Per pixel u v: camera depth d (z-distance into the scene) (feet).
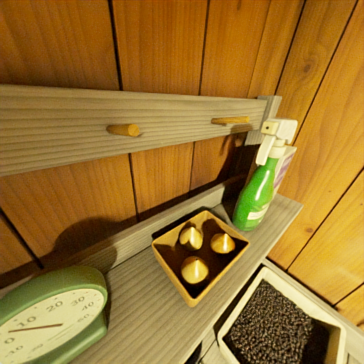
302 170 1.477
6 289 0.535
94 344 0.534
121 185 0.817
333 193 1.345
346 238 1.362
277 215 1.181
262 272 1.649
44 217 0.643
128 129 0.367
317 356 1.212
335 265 1.484
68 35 0.470
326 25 1.112
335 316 1.327
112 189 0.792
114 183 0.785
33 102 0.389
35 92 0.384
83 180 0.681
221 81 0.959
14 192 0.546
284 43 1.225
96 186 0.731
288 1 1.044
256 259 0.845
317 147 1.342
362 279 1.355
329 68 1.158
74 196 0.685
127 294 0.673
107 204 0.811
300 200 1.563
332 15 1.078
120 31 0.545
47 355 0.470
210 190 1.171
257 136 1.313
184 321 0.598
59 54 0.475
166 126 0.679
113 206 0.841
